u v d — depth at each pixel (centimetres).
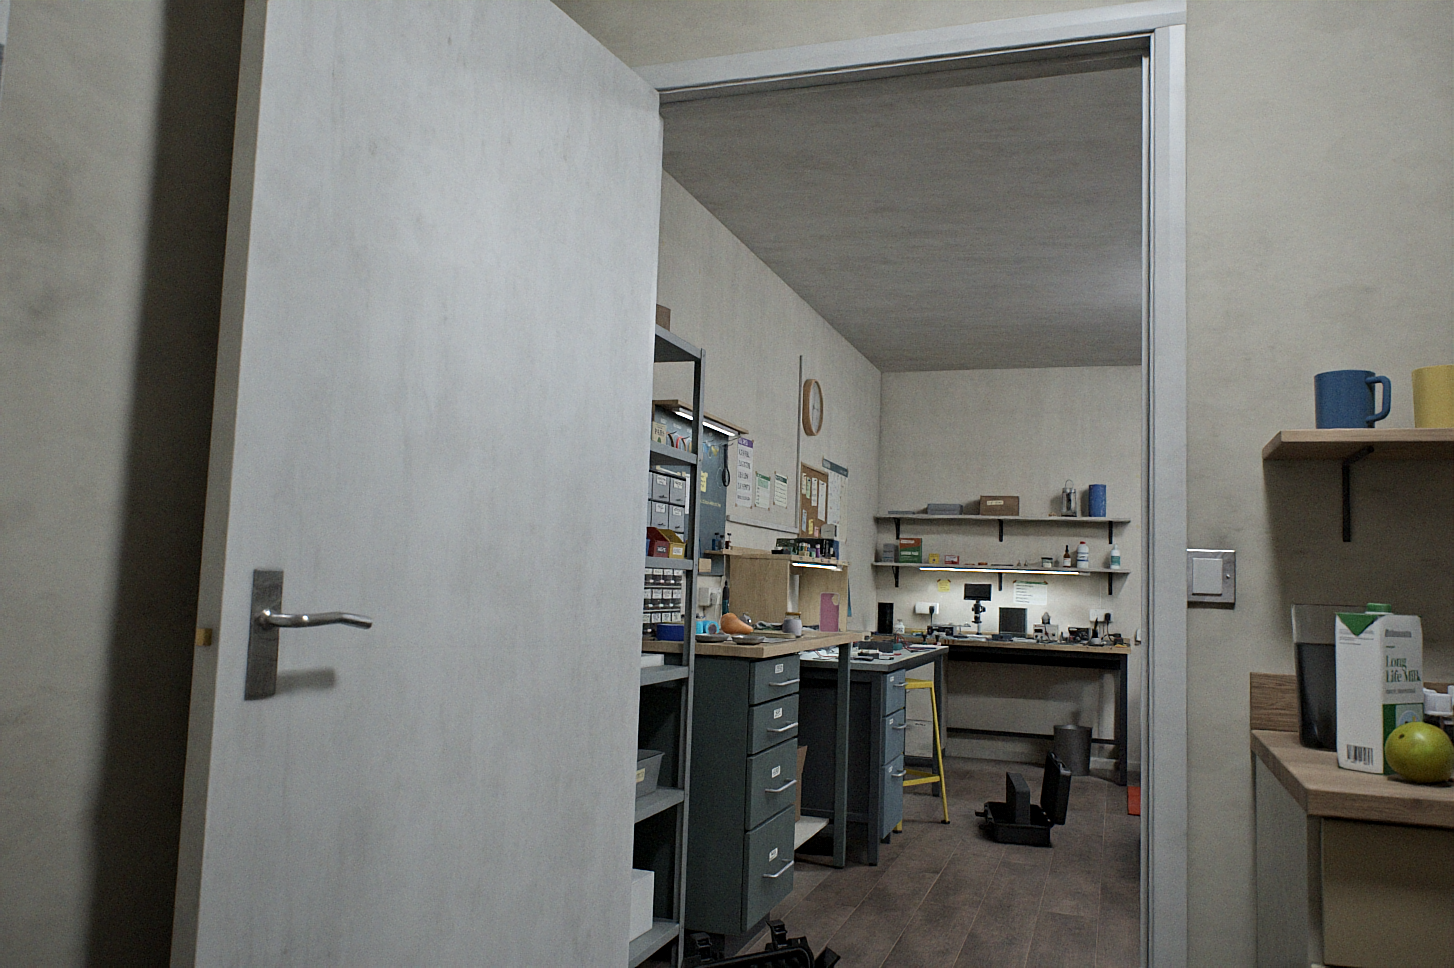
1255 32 187.8
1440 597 171.1
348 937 145.0
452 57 165.0
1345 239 180.2
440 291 162.2
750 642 324.1
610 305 205.0
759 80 216.7
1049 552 721.5
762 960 223.2
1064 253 485.0
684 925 319.3
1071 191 409.8
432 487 160.4
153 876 141.4
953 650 674.6
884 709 441.6
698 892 318.9
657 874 323.4
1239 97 187.6
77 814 131.0
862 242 479.5
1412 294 176.3
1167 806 179.5
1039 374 734.4
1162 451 185.1
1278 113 185.4
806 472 583.7
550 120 187.9
